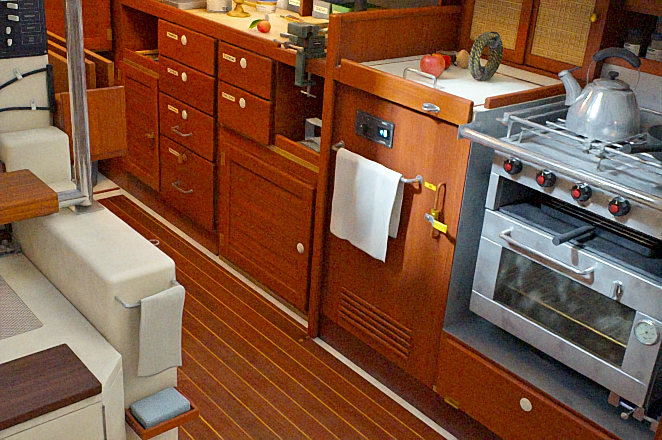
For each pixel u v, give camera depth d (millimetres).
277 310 2670
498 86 2073
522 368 1927
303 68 2314
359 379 2340
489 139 1745
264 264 2712
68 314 1445
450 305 2054
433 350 2115
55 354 1298
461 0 2394
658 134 1745
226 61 2614
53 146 1649
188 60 2803
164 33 2894
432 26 2358
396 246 2138
